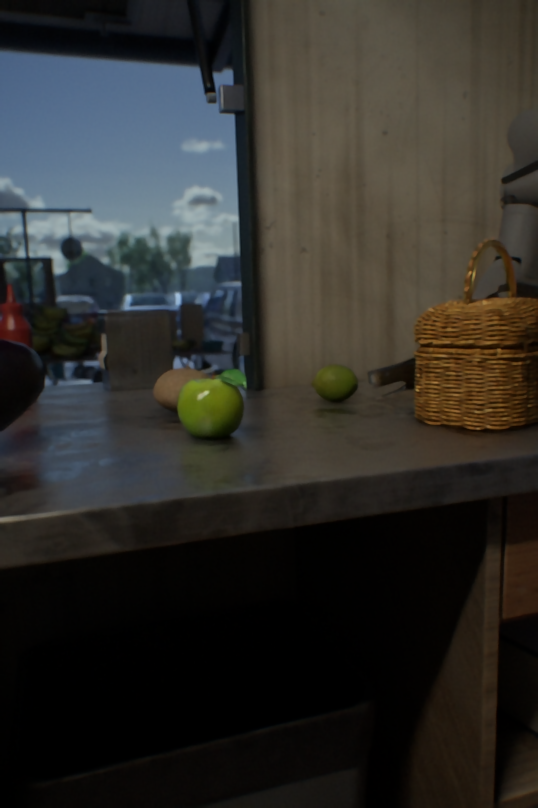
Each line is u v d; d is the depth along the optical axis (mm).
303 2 1124
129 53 7899
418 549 819
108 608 1173
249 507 560
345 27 1153
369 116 1191
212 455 684
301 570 1246
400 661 889
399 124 1211
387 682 933
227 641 1035
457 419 775
